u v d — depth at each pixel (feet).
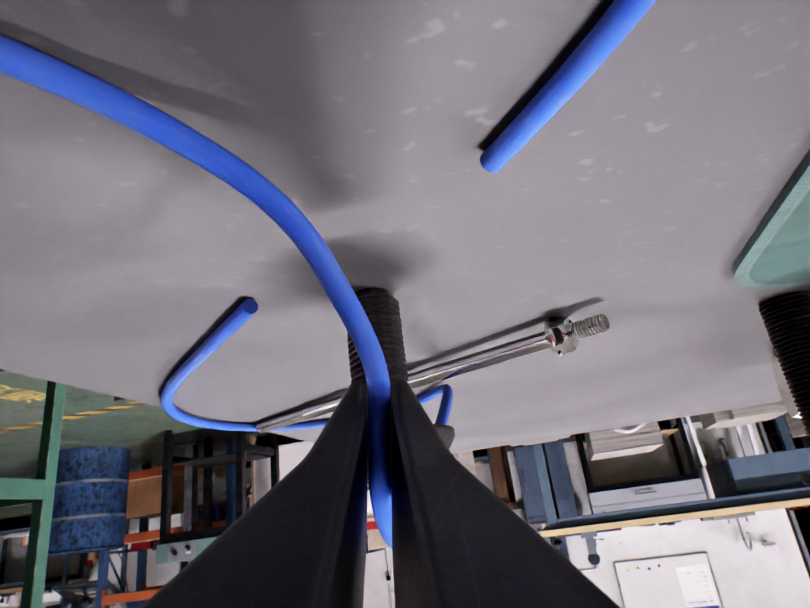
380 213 0.345
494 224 0.376
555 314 0.568
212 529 9.577
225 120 0.254
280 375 0.651
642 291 0.536
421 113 0.266
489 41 0.231
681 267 0.491
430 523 0.192
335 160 0.291
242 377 0.639
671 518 9.410
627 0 0.208
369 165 0.299
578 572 0.170
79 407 8.237
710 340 0.749
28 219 0.306
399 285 0.451
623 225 0.401
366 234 0.368
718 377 1.012
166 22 0.204
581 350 0.714
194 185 0.296
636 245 0.436
